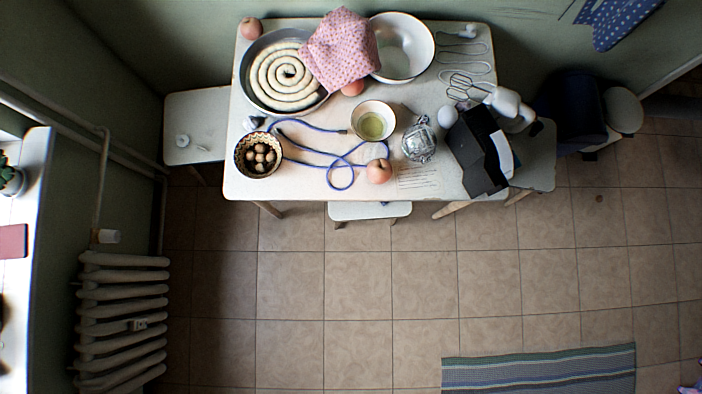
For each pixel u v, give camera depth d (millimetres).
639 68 1531
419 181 1153
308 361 1743
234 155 1096
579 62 1529
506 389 1718
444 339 1771
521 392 1715
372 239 1863
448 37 1257
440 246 1861
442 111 1144
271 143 1136
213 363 1732
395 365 1744
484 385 1722
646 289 1824
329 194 1142
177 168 1922
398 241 1863
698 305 1805
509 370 1736
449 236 1871
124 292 1260
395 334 1774
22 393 835
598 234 1882
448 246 1861
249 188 1142
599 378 1726
